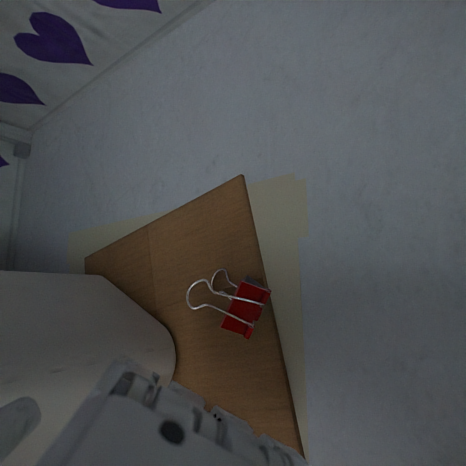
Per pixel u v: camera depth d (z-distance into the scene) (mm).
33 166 475
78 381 175
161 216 278
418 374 148
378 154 173
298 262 193
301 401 181
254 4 245
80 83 380
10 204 477
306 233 192
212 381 215
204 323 226
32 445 162
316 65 204
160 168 289
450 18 161
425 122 161
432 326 148
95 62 346
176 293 248
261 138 223
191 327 233
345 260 176
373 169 174
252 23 243
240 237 217
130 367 111
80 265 351
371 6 187
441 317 146
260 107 228
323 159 193
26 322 189
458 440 138
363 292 168
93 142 371
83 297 247
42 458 56
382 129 174
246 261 211
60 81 376
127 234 305
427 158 158
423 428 145
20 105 423
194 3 276
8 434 87
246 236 214
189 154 267
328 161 190
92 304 240
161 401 76
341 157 186
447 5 163
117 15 287
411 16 172
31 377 158
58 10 282
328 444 169
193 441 68
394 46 176
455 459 138
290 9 223
